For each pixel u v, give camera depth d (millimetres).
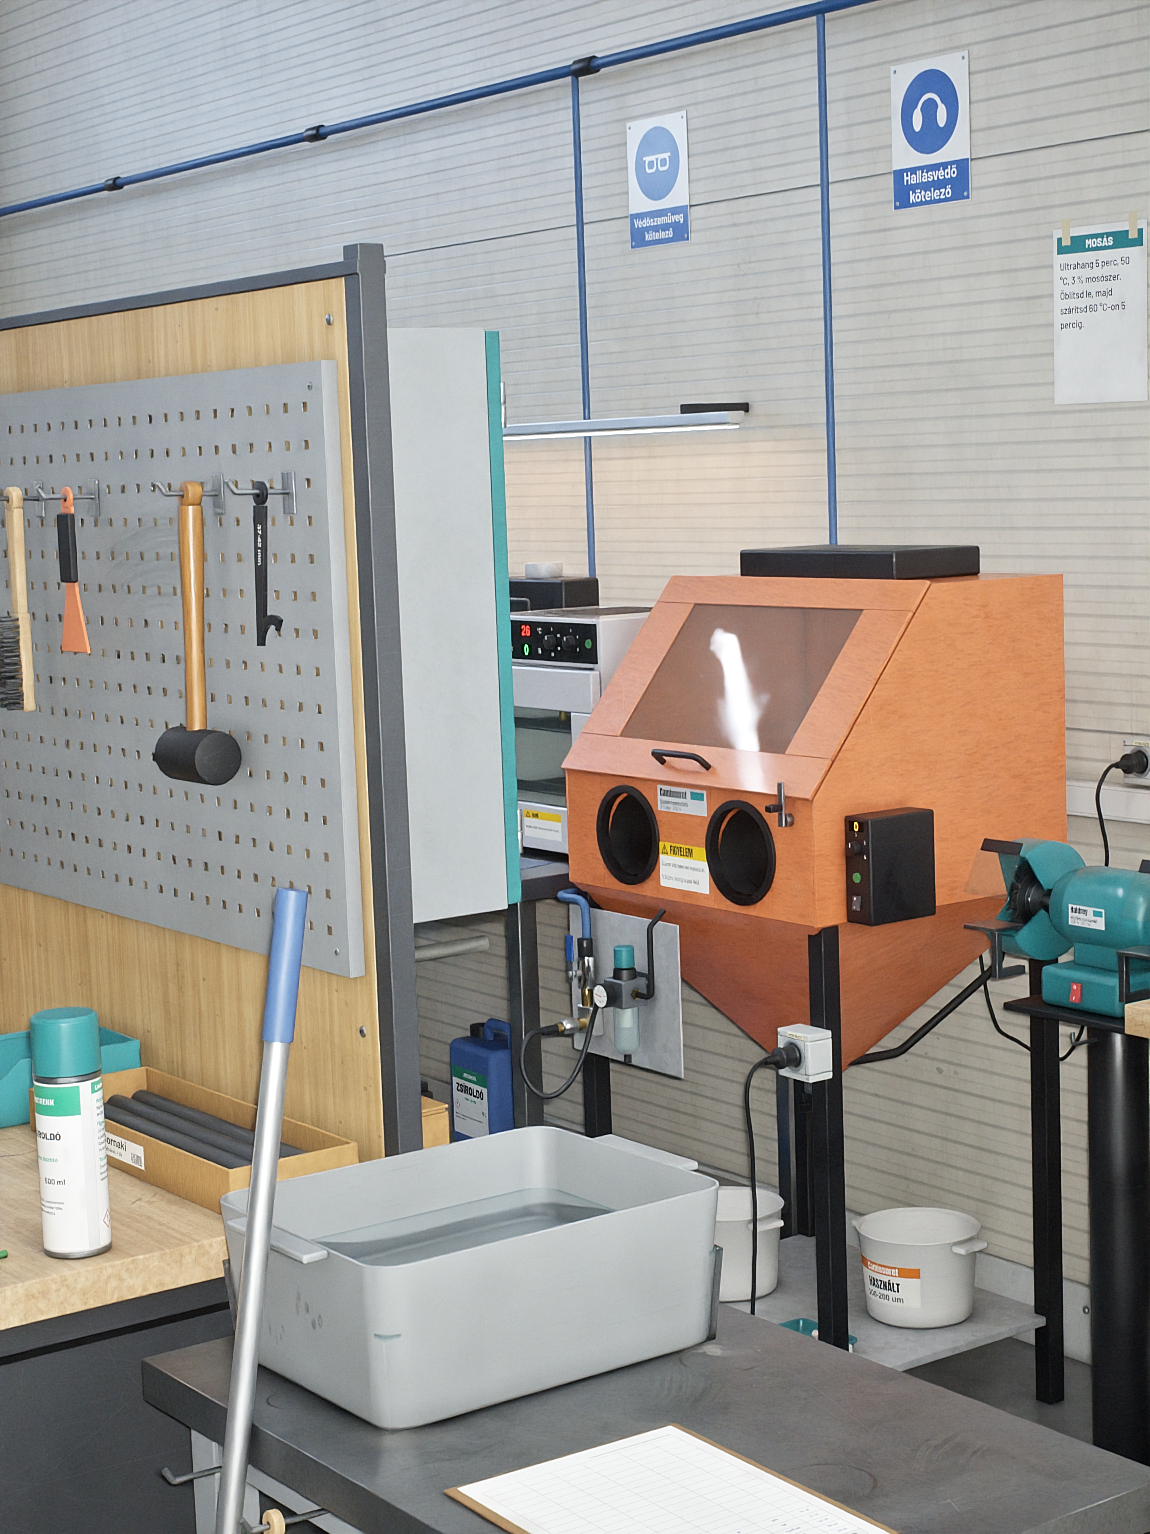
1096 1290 3855
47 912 3232
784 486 5020
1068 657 4455
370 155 6124
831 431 4804
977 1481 2018
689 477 5260
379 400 2505
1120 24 4222
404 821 2558
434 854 2785
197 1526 2379
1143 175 4215
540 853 4846
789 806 4004
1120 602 4347
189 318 2771
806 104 4861
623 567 5472
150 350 2852
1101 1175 3822
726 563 5189
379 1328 2146
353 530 2537
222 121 6691
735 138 5038
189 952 2920
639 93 5267
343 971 2603
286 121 6426
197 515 2692
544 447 5663
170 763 2718
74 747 3075
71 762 3086
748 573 4497
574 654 4687
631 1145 2484
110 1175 2704
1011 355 4495
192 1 6756
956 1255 4313
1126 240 4256
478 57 5722
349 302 2501
